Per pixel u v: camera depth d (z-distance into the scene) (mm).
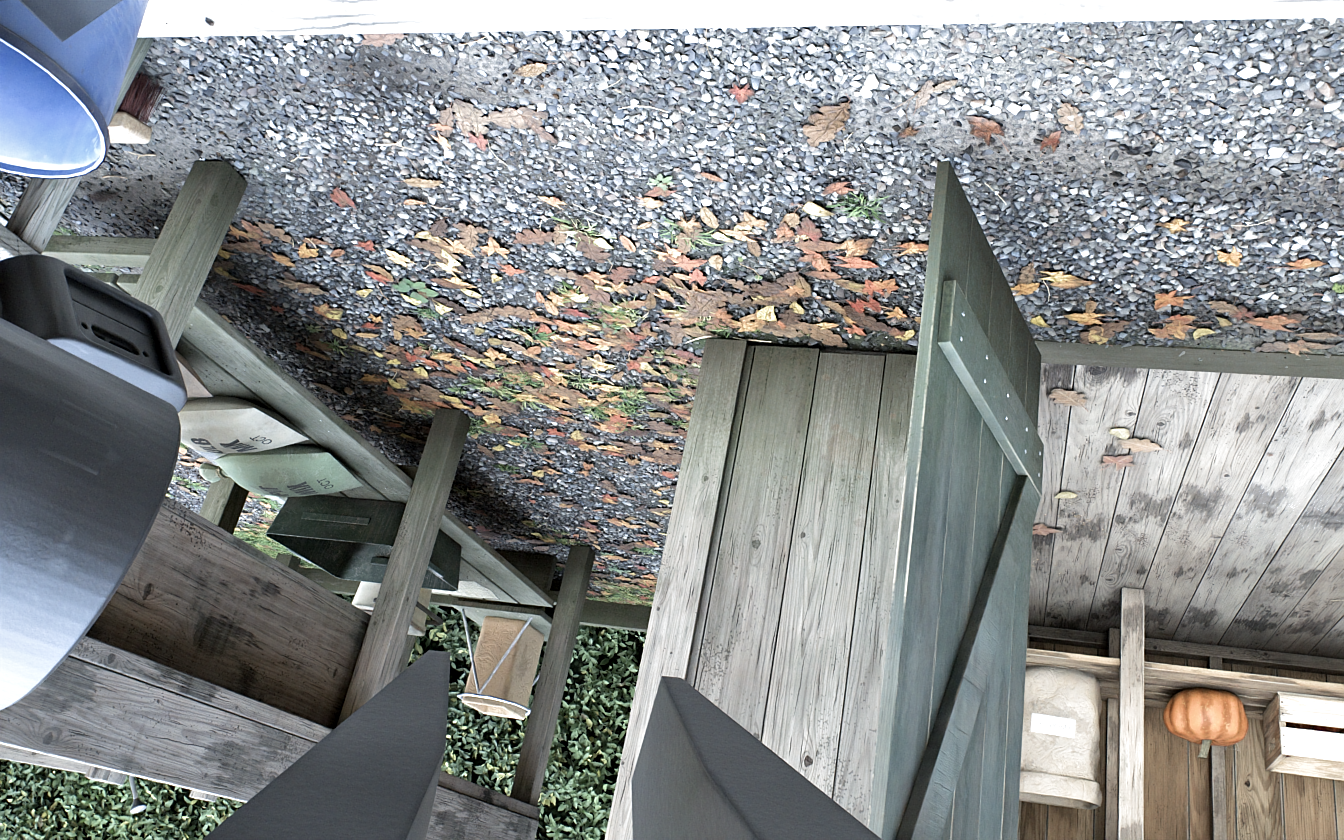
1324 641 3463
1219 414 2285
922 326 1556
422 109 1838
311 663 2533
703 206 1946
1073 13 359
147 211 2291
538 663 4546
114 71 342
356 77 1786
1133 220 1784
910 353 2284
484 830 3175
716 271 2134
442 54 1697
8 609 184
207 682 2059
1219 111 1532
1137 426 2393
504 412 2905
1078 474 2661
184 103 1931
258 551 2338
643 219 2019
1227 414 2280
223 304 2618
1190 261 1845
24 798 4722
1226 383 2170
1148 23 1419
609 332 2410
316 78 1807
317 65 1777
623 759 1964
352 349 2735
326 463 2666
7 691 192
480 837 3154
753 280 2137
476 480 3465
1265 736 3359
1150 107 1550
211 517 2939
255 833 52
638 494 3306
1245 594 3208
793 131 1726
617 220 2029
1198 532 2857
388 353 2715
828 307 2184
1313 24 1378
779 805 65
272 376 2352
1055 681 3335
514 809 3367
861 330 2224
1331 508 2595
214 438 2468
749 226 1961
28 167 365
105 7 268
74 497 189
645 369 2542
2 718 1648
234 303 2591
